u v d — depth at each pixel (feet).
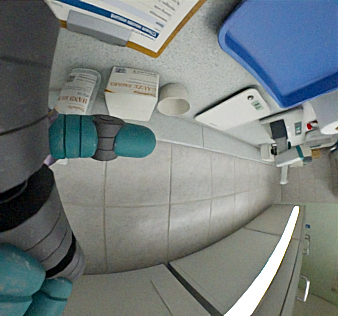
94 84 0.654
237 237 1.446
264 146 2.050
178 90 0.798
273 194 3.071
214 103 1.042
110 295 0.512
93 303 0.410
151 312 0.420
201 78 0.754
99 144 0.267
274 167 3.424
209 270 0.845
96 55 0.538
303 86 0.512
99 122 0.245
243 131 1.608
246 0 0.178
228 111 1.049
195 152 1.478
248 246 1.131
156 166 1.202
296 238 0.919
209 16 0.325
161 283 0.710
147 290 0.620
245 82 0.704
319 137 1.278
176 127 1.301
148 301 0.510
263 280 0.479
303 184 2.973
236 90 0.813
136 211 1.030
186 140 1.337
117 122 0.284
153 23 0.376
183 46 0.514
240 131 1.621
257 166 2.450
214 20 0.339
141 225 1.024
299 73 0.440
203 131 1.502
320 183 2.368
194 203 1.350
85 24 0.311
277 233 1.216
